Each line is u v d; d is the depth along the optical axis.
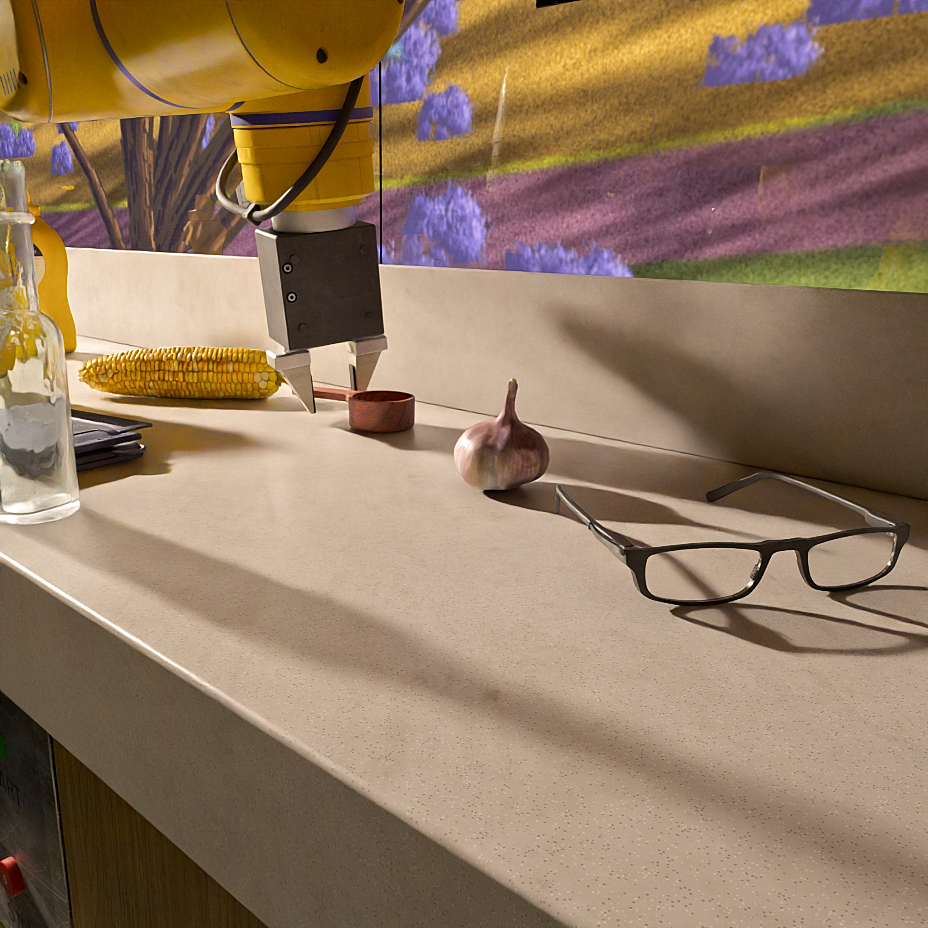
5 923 0.564
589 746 0.266
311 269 0.640
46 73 0.464
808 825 0.232
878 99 0.504
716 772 0.254
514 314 0.705
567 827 0.230
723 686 0.303
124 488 0.520
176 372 0.773
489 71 0.684
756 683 0.305
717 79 0.564
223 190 0.681
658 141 0.599
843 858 0.220
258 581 0.386
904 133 0.498
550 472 0.570
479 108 0.697
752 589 0.371
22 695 0.423
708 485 0.546
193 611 0.355
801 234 0.546
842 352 0.538
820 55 0.520
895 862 0.219
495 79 0.682
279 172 0.599
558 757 0.260
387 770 0.253
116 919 0.430
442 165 0.733
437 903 0.231
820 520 0.482
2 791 0.519
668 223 0.605
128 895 0.414
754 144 0.556
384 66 0.758
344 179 0.609
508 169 0.688
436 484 0.539
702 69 0.570
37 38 0.453
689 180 0.589
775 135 0.546
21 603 0.402
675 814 0.236
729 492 0.500
